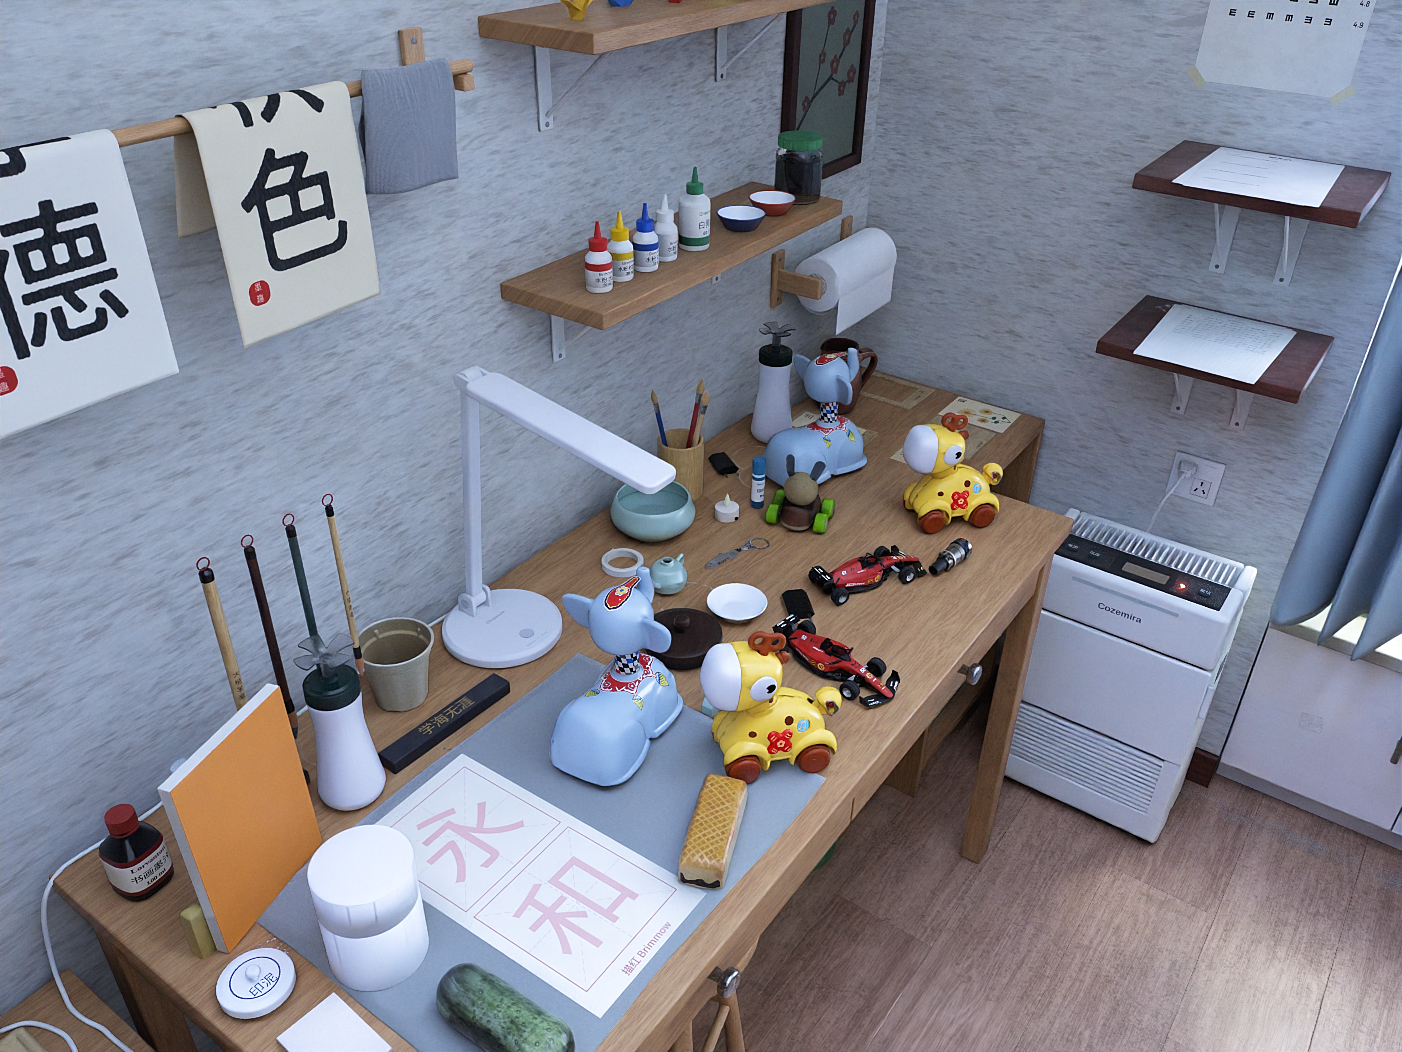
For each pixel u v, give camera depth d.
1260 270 1.823
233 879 1.054
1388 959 1.958
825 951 1.956
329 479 1.302
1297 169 1.659
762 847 1.183
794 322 2.098
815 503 1.706
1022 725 2.196
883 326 2.283
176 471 1.135
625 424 1.756
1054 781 2.210
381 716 1.347
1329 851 2.160
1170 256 1.895
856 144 2.034
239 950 1.072
